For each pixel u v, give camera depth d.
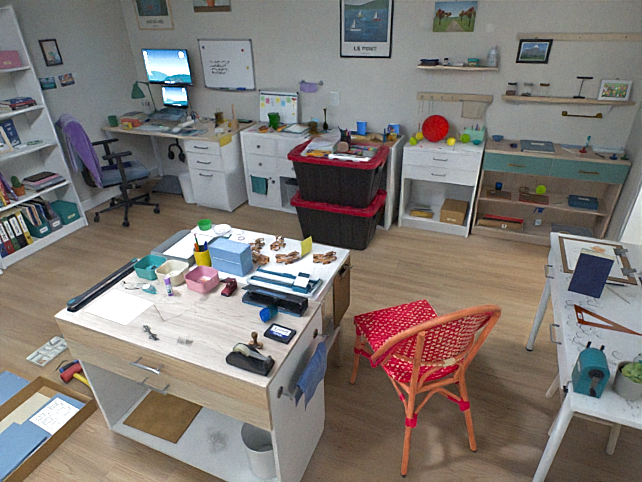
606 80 2.909
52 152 3.577
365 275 3.065
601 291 1.583
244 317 1.533
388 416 2.024
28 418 2.043
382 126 3.704
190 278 1.713
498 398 2.097
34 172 3.628
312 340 1.582
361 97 3.654
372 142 3.417
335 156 3.030
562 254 1.871
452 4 3.044
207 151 3.769
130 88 4.431
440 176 3.314
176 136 3.791
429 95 3.414
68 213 3.716
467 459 1.825
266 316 1.481
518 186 3.477
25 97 3.299
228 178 3.897
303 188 3.270
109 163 4.039
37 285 3.069
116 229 3.810
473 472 1.774
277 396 1.340
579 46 2.891
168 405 2.010
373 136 3.450
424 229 3.645
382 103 3.607
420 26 3.213
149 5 4.016
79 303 1.623
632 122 2.981
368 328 1.914
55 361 2.401
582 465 1.788
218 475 1.716
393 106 3.583
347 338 2.499
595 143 3.131
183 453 1.805
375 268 3.141
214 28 3.881
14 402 2.103
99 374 1.805
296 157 3.092
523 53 3.019
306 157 3.080
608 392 1.225
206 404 1.439
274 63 3.816
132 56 4.384
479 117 3.294
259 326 1.488
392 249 3.373
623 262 1.803
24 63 3.199
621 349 1.371
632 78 2.862
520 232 3.383
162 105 4.545
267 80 3.923
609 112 3.005
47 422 2.019
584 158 2.911
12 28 3.076
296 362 1.461
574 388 1.223
